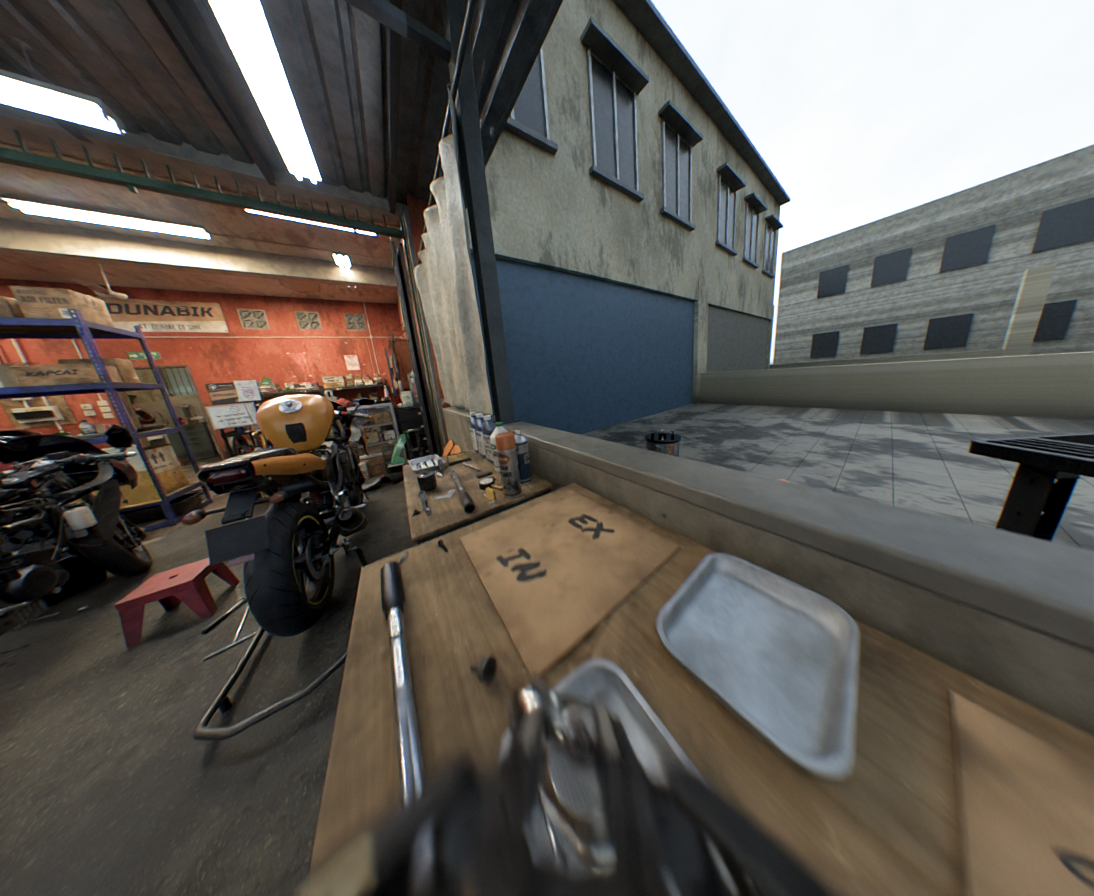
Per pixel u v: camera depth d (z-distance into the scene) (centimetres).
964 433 280.3
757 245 812.1
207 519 236.4
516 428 120.7
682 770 7.5
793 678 23.7
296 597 94.1
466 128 107.6
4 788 67.7
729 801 6.6
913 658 24.3
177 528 222.8
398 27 92.7
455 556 47.3
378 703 25.1
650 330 538.7
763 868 5.1
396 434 344.5
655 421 508.7
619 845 5.2
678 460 60.8
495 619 33.7
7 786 68.0
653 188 476.1
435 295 204.1
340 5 110.4
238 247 312.7
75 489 127.1
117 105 140.9
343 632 110.7
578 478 79.0
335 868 5.1
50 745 76.7
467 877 15.3
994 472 190.6
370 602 37.9
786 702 22.1
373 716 24.0
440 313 205.9
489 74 142.9
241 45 101.9
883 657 24.7
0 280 315.2
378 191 227.2
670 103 439.4
